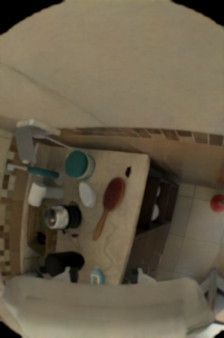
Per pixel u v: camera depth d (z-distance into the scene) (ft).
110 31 0.344
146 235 2.502
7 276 2.065
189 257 3.891
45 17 0.237
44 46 0.413
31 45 0.391
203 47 0.311
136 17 0.266
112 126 1.229
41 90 0.784
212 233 3.720
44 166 2.577
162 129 1.074
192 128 0.922
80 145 2.187
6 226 2.125
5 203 2.097
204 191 3.988
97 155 2.126
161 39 0.342
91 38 0.384
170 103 0.718
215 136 0.926
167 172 2.988
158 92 0.652
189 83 0.524
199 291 0.431
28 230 2.287
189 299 0.400
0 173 1.981
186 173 2.602
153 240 2.896
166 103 0.728
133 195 1.831
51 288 0.455
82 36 0.373
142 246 2.442
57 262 1.632
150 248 2.842
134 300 0.430
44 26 0.292
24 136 2.195
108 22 0.302
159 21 0.263
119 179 1.894
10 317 1.789
